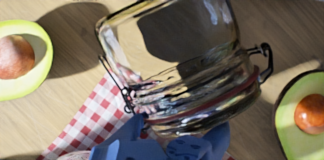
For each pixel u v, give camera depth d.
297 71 0.331
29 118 0.342
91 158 0.204
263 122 0.338
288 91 0.288
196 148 0.201
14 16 0.330
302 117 0.290
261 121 0.337
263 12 0.325
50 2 0.327
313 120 0.286
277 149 0.341
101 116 0.339
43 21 0.330
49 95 0.338
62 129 0.342
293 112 0.296
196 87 0.233
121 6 0.327
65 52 0.333
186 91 0.234
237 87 0.240
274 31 0.327
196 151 0.195
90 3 0.327
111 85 0.335
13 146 0.345
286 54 0.329
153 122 0.257
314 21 0.325
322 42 0.327
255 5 0.324
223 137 0.238
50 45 0.300
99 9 0.327
